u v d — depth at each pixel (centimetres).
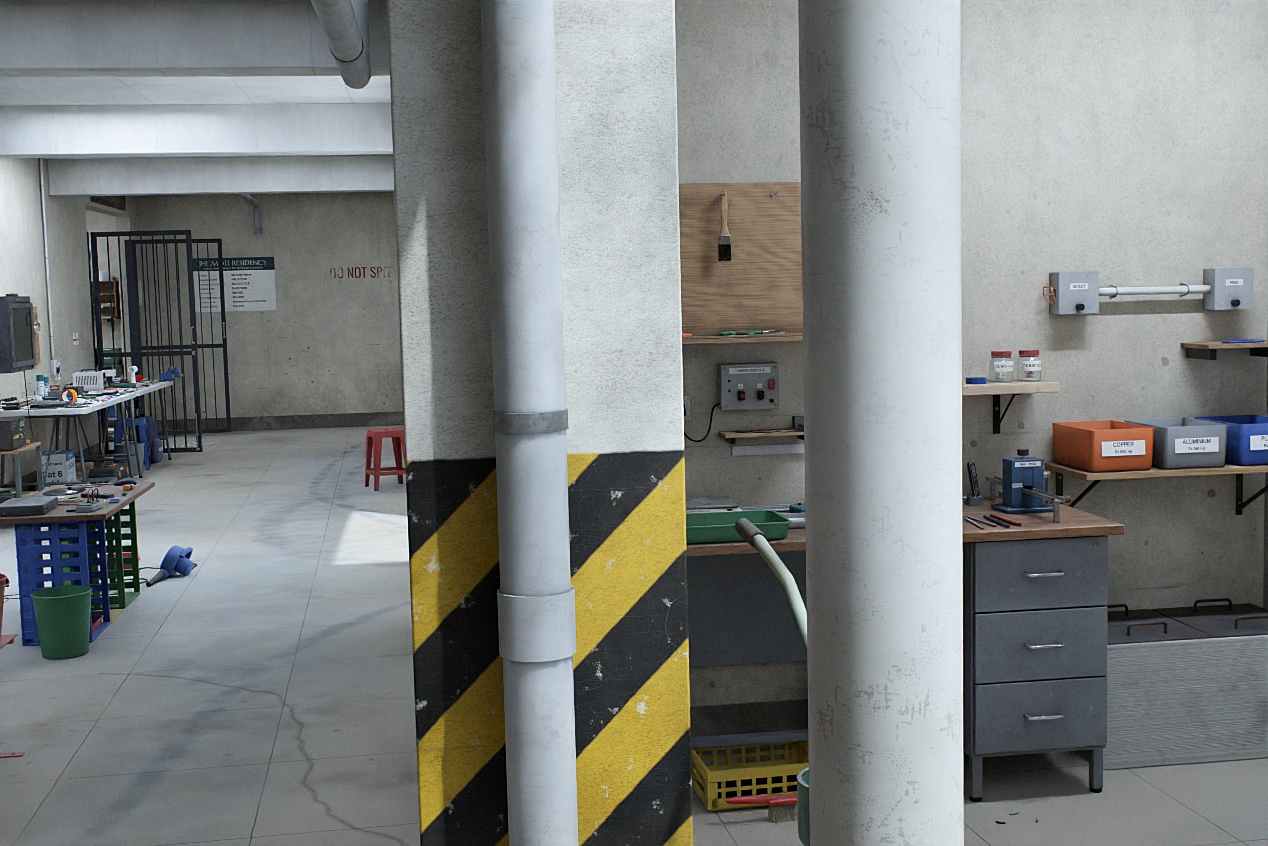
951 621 80.2
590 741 233.8
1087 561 397.9
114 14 569.2
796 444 443.0
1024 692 398.7
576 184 225.6
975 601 394.5
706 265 434.5
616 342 228.7
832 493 79.6
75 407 1004.8
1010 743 399.5
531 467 215.1
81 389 1149.3
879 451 77.9
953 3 77.4
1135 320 456.6
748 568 439.6
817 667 81.7
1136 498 461.9
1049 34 444.4
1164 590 466.1
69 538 647.3
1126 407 458.7
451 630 229.1
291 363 1614.1
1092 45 446.6
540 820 220.1
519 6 208.9
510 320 213.5
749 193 434.4
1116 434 428.2
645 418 230.4
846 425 78.6
